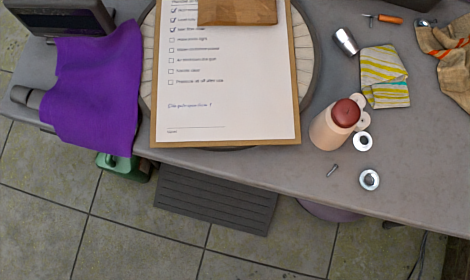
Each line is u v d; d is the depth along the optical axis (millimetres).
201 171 560
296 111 538
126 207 1266
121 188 1281
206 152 554
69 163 1302
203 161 551
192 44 562
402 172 545
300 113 556
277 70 552
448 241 1226
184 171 1219
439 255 1217
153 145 528
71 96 561
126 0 615
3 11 1455
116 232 1246
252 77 549
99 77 572
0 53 1408
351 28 600
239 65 554
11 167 1299
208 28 568
